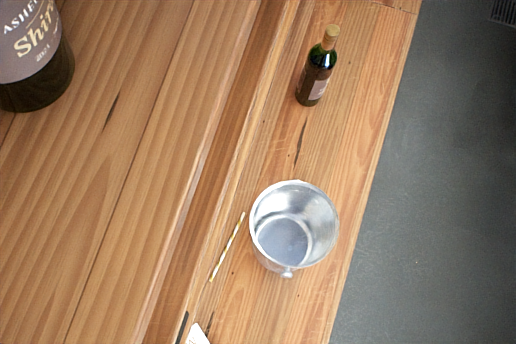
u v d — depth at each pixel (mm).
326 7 1597
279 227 1444
